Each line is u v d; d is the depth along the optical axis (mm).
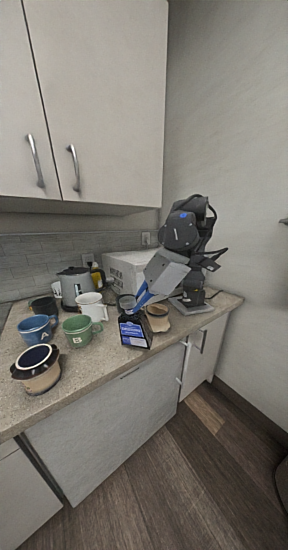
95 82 386
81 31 344
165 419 731
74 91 370
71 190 432
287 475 522
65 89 360
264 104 493
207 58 593
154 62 443
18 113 332
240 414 803
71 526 510
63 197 427
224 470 619
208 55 588
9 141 338
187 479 599
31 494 385
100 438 473
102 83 394
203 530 497
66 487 457
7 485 333
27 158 362
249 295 668
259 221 576
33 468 360
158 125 508
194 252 259
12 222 633
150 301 621
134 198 545
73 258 809
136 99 448
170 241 220
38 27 310
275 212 532
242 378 792
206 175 702
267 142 508
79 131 399
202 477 603
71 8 326
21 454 327
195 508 536
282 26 428
